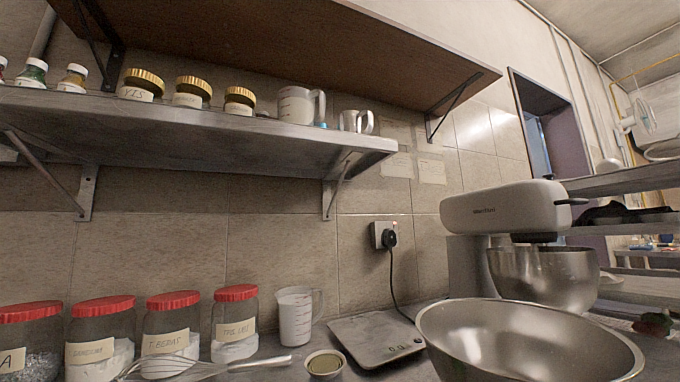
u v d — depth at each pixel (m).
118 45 0.482
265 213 0.563
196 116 0.305
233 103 0.373
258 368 0.351
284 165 0.577
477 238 0.567
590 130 1.751
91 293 0.394
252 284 0.480
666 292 0.470
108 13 0.408
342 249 0.629
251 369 0.346
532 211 0.416
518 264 0.401
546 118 1.796
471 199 0.546
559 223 0.395
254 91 0.608
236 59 0.564
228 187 0.537
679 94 1.913
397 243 0.667
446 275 0.771
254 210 0.551
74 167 0.417
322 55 0.569
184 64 0.543
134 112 0.274
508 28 1.426
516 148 1.136
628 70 2.369
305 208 0.607
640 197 2.044
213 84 0.565
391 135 0.784
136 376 0.337
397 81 0.683
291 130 0.361
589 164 1.571
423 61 0.601
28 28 0.414
